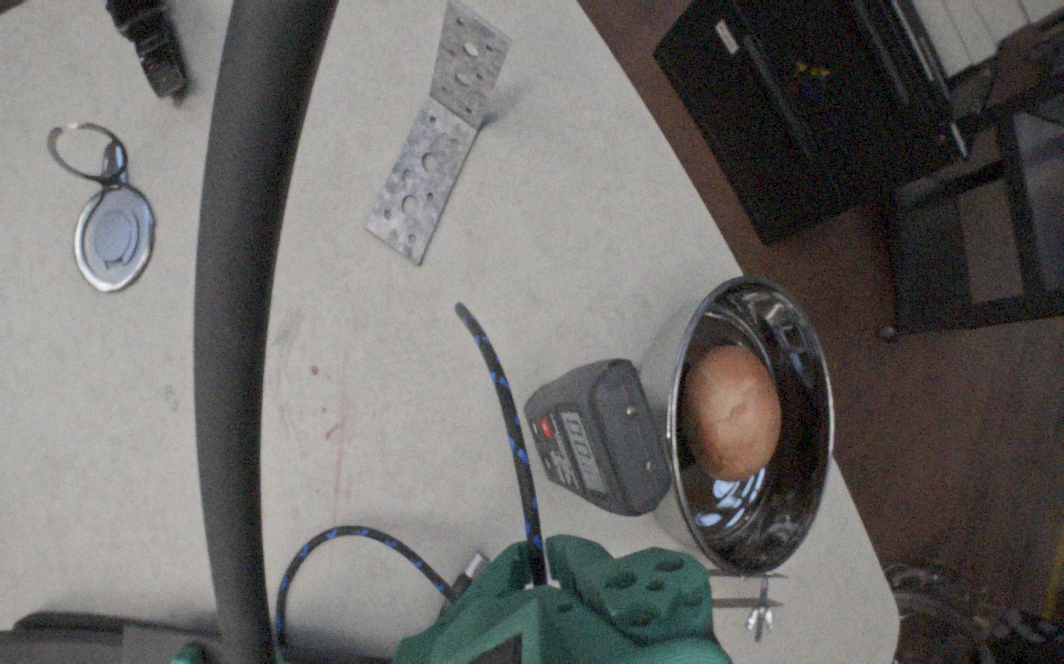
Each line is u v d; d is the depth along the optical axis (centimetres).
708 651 6.6
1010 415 222.9
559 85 36.1
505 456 32.0
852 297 178.2
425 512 30.1
